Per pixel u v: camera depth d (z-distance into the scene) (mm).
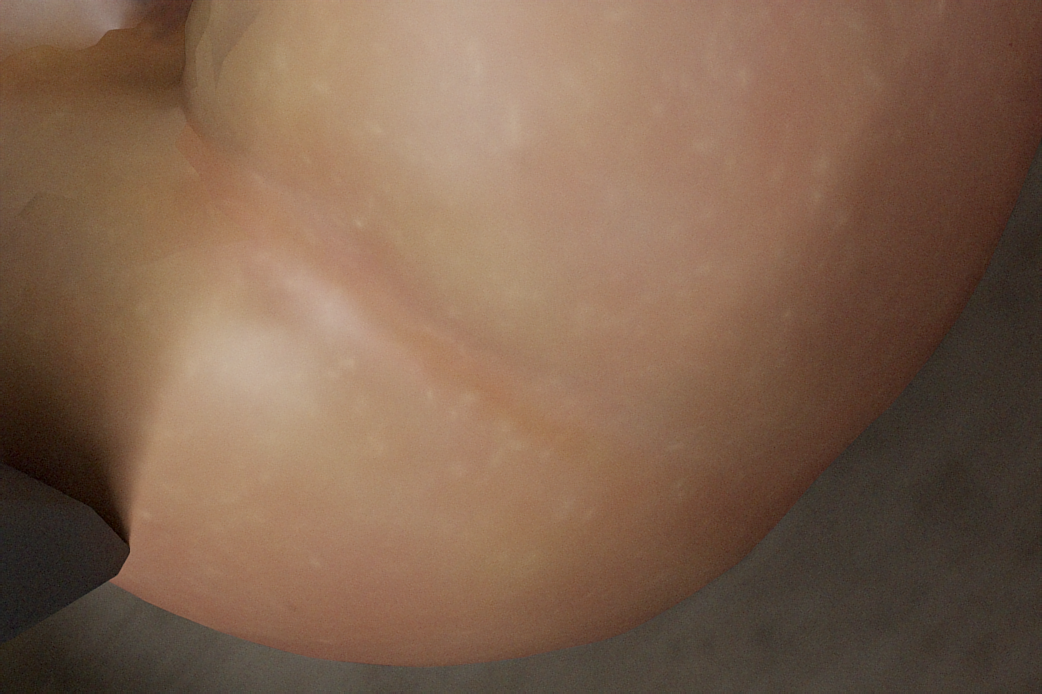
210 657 157
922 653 115
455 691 140
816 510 124
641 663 130
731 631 126
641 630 131
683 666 127
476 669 139
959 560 116
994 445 117
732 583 127
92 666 166
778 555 125
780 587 124
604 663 132
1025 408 116
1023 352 117
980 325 120
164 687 160
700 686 126
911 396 122
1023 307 118
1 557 65
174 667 160
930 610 116
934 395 121
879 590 119
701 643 127
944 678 114
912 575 118
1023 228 120
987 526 115
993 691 111
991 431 117
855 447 124
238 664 155
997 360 118
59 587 78
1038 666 110
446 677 141
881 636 118
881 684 117
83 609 169
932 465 119
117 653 165
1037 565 112
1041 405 115
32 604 74
